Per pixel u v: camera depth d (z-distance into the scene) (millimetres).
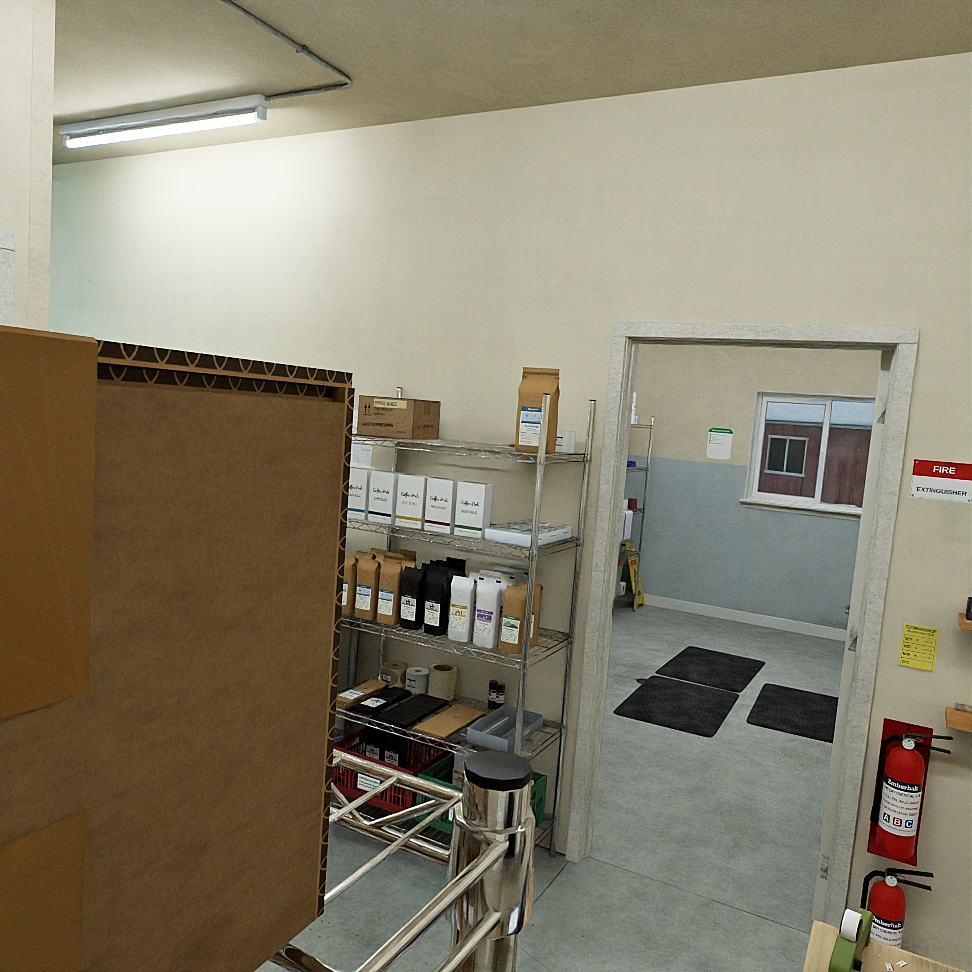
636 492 7675
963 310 2421
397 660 3489
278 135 3625
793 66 2558
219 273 3873
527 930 2688
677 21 2330
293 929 214
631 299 2908
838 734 2775
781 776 4052
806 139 2603
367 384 3489
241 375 175
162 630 162
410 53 2677
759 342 2730
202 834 179
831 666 6075
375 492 3012
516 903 277
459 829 279
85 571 144
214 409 168
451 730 2927
